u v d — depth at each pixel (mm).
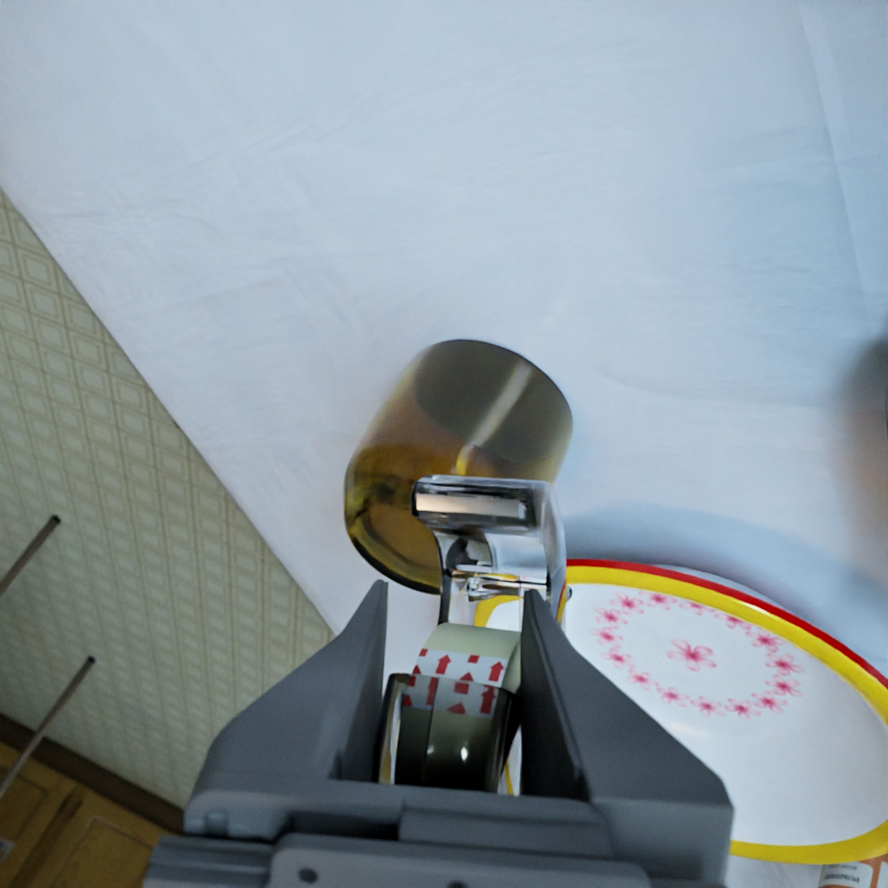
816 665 505
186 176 480
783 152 349
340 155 432
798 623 431
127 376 2002
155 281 541
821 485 438
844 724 510
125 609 2745
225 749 176
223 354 558
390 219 444
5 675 3559
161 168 484
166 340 572
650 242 395
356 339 504
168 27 427
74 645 3083
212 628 2590
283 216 470
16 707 3750
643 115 362
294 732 181
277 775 169
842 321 382
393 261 459
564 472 502
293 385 549
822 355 395
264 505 642
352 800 163
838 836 525
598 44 352
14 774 2882
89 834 3555
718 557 495
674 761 174
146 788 3718
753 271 384
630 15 341
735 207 370
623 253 404
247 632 2519
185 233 506
